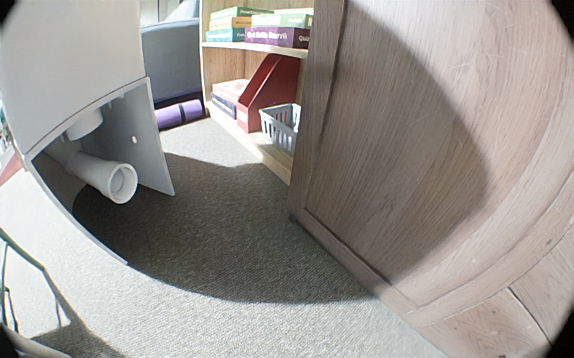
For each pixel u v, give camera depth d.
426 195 0.209
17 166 0.486
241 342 0.299
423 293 0.245
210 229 0.514
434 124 0.172
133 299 0.313
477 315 0.142
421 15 0.123
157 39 0.680
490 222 0.136
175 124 0.959
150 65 0.742
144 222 0.492
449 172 0.174
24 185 0.416
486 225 0.141
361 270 0.355
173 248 0.449
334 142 0.309
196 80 0.977
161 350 0.241
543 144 0.059
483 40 0.082
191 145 0.827
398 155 0.226
